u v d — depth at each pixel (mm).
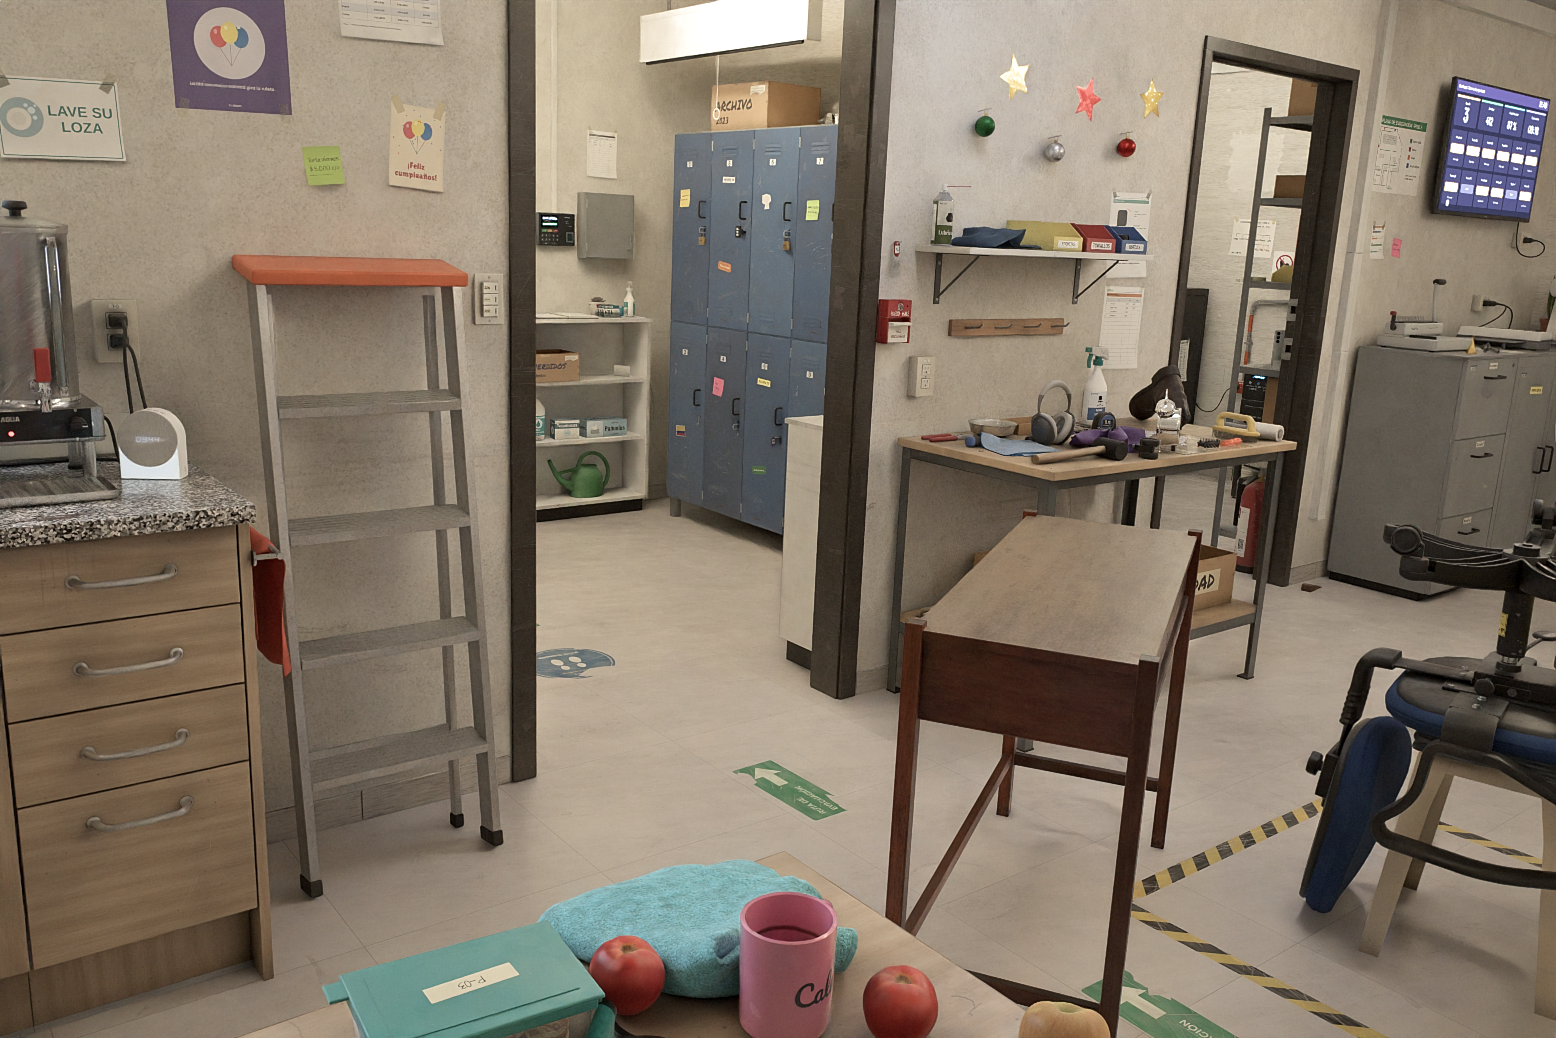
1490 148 5514
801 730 3543
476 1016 915
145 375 2433
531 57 2772
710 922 1111
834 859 2819
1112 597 2256
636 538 5633
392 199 2660
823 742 3466
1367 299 5273
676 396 5906
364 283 2517
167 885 2135
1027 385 4044
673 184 6173
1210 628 3934
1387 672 4271
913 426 3761
